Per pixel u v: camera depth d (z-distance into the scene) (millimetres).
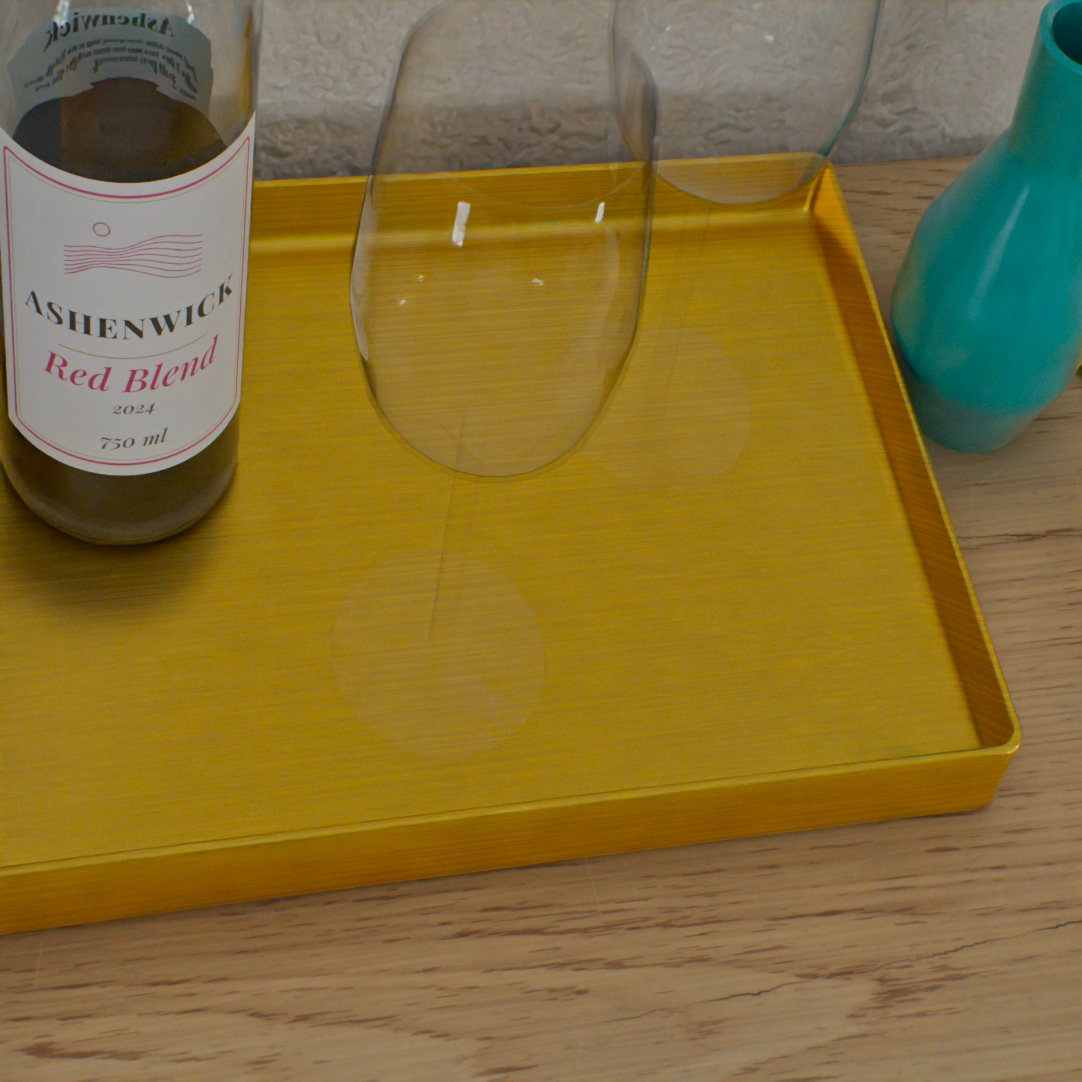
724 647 743
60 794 680
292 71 805
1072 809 737
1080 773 745
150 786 685
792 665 743
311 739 702
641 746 718
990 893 716
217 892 666
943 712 742
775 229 846
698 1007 680
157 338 663
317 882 674
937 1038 686
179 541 733
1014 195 743
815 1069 675
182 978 661
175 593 723
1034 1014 696
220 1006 658
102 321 655
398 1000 667
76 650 707
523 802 673
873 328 799
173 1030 652
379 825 661
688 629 744
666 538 763
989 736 729
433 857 678
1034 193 740
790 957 693
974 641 735
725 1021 679
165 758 691
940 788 713
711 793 687
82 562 724
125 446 691
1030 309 756
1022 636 771
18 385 689
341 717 708
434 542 748
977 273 756
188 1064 648
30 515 730
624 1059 668
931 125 892
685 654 739
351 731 705
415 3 796
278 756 697
